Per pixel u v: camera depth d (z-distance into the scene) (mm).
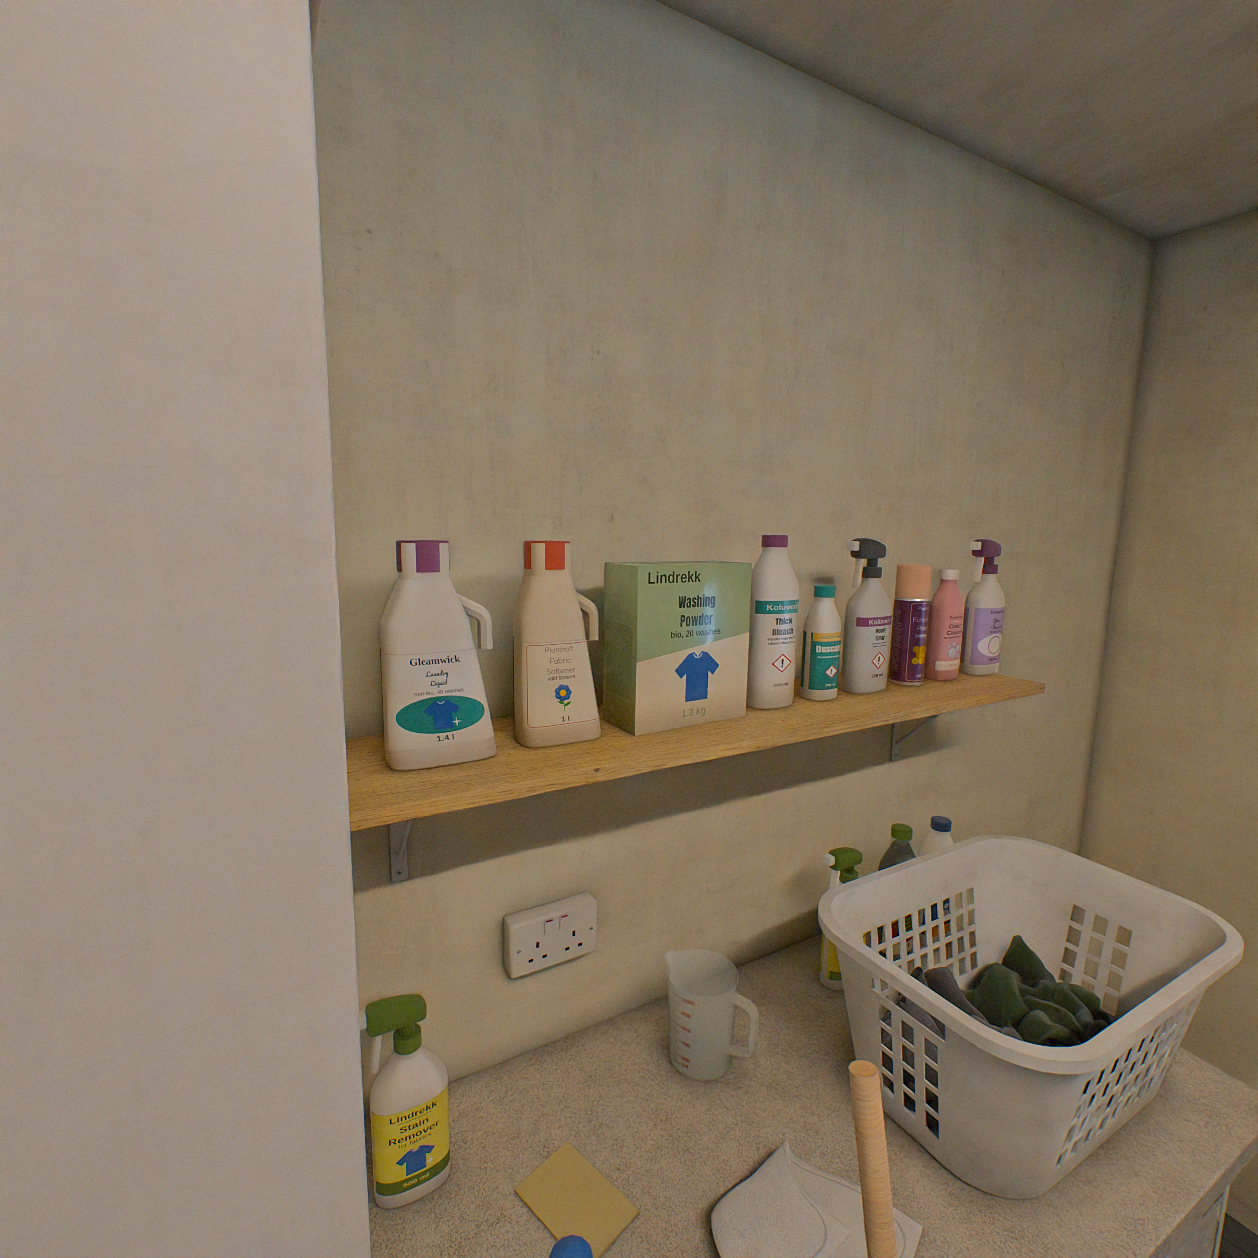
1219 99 1095
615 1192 808
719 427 1055
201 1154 272
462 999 965
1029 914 1186
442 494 853
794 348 1109
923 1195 814
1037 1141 770
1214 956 877
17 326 211
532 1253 743
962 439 1360
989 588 1237
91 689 233
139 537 234
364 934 880
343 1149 302
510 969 962
